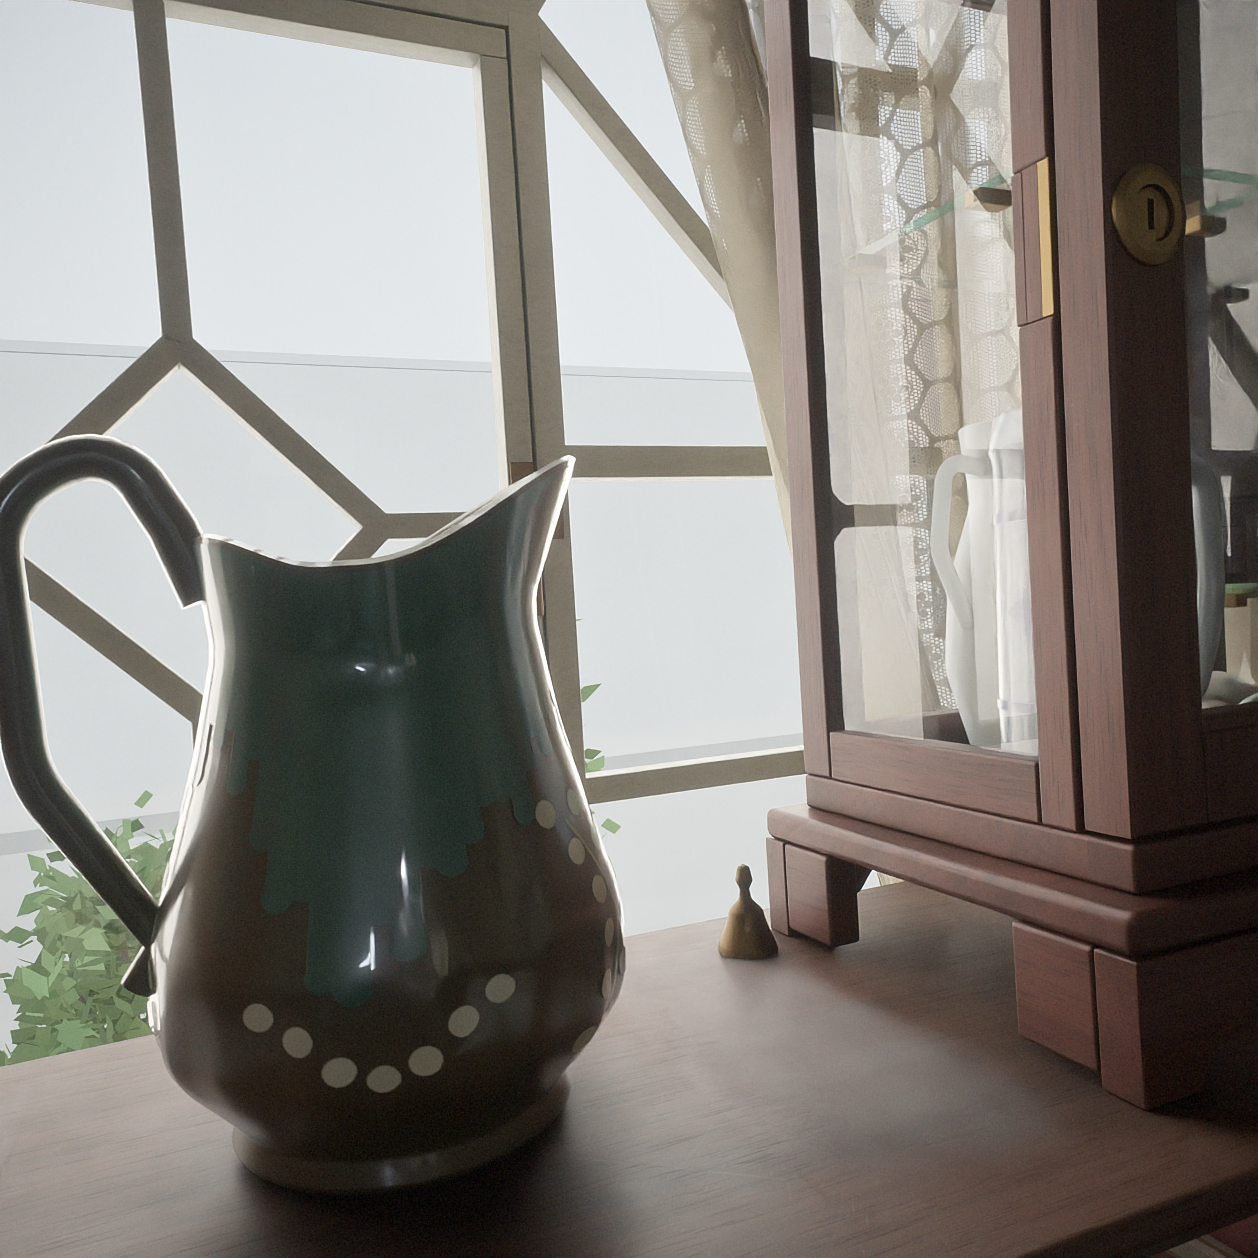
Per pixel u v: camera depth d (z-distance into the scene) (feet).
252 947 0.889
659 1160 0.981
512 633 1.022
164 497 1.008
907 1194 0.905
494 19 3.084
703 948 1.559
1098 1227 0.850
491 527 0.988
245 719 0.945
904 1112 1.044
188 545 1.014
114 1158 1.055
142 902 1.009
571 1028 0.972
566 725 3.174
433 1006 0.881
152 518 1.004
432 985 0.881
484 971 0.903
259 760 0.931
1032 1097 1.061
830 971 1.436
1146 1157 0.945
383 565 0.928
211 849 0.936
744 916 1.511
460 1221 0.905
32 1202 0.986
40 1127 1.134
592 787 3.210
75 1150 1.078
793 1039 1.225
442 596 0.954
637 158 3.271
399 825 0.906
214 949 0.905
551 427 3.153
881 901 1.741
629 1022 1.302
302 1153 0.948
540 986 0.934
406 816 0.910
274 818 0.910
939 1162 0.952
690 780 3.347
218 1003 0.892
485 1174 0.976
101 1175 1.025
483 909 0.915
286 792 0.913
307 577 0.921
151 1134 1.099
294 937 0.882
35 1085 1.240
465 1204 0.930
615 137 3.241
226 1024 0.888
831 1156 0.971
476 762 0.950
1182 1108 1.026
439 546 0.949
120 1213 0.956
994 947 1.495
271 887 0.895
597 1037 1.264
